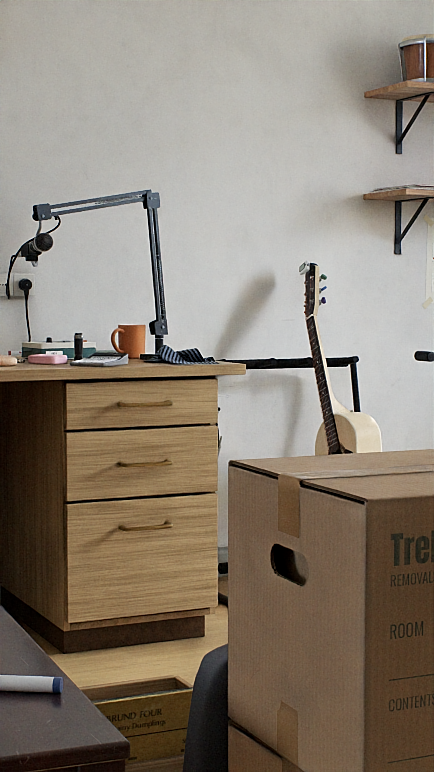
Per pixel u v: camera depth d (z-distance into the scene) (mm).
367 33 4365
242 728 1469
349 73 4346
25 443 3552
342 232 4376
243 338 4245
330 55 4311
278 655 1369
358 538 1209
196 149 4128
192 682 3106
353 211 4389
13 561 3692
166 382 3352
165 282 4114
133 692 2321
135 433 3325
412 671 1228
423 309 4536
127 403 3275
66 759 1250
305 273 4326
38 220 3599
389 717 1221
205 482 3419
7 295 3711
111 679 3129
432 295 4546
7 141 3866
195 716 1528
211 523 3435
